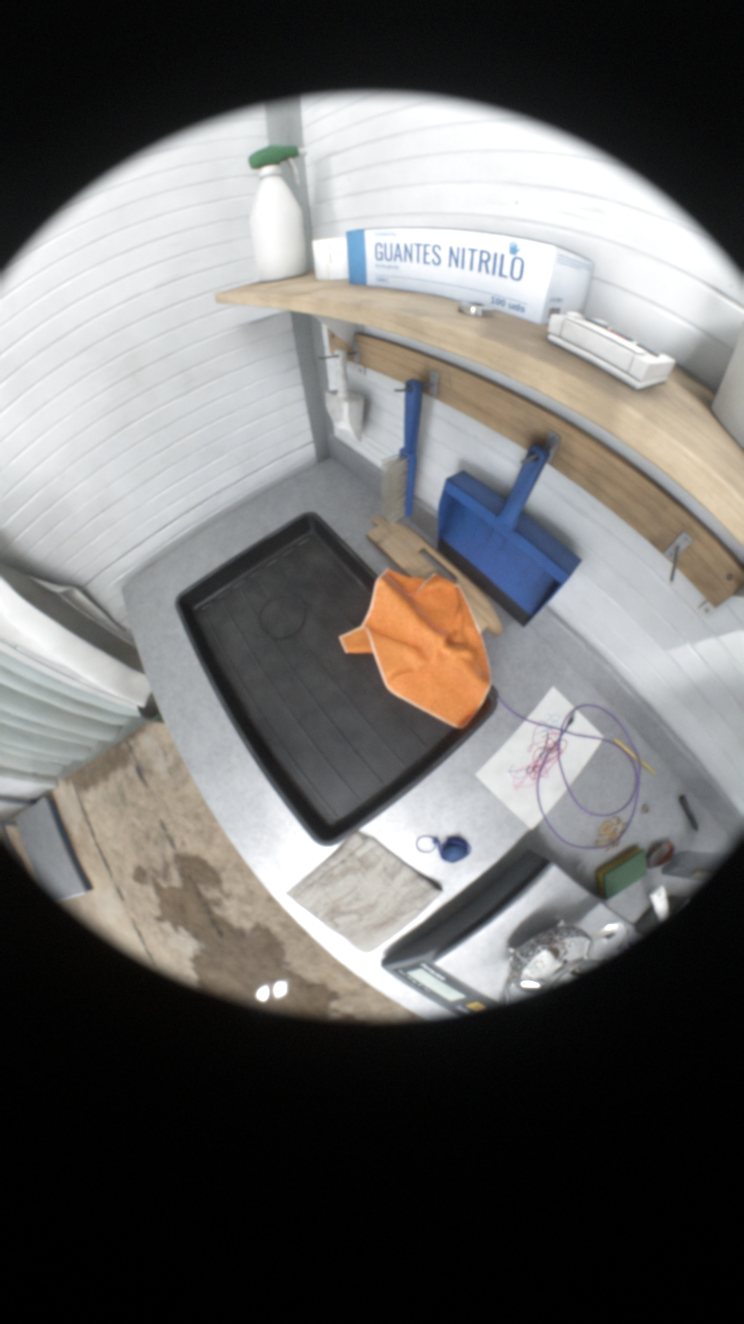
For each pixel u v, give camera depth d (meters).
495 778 0.461
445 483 0.512
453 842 0.389
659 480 0.276
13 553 0.441
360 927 0.298
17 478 0.380
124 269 0.302
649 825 0.334
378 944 0.269
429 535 0.768
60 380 0.353
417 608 0.630
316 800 0.452
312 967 0.572
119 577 0.728
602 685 0.509
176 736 0.510
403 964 0.221
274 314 0.575
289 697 0.563
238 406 0.686
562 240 0.191
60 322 0.282
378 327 0.210
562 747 0.477
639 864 0.269
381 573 0.694
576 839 0.363
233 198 0.315
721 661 0.266
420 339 0.189
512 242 0.150
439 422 0.544
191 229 0.323
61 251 0.186
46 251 0.163
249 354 0.610
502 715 0.529
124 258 0.286
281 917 0.743
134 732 1.211
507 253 0.160
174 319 0.444
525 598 0.539
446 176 0.206
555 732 0.496
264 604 0.674
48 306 0.243
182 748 0.497
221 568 0.677
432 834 0.412
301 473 0.928
